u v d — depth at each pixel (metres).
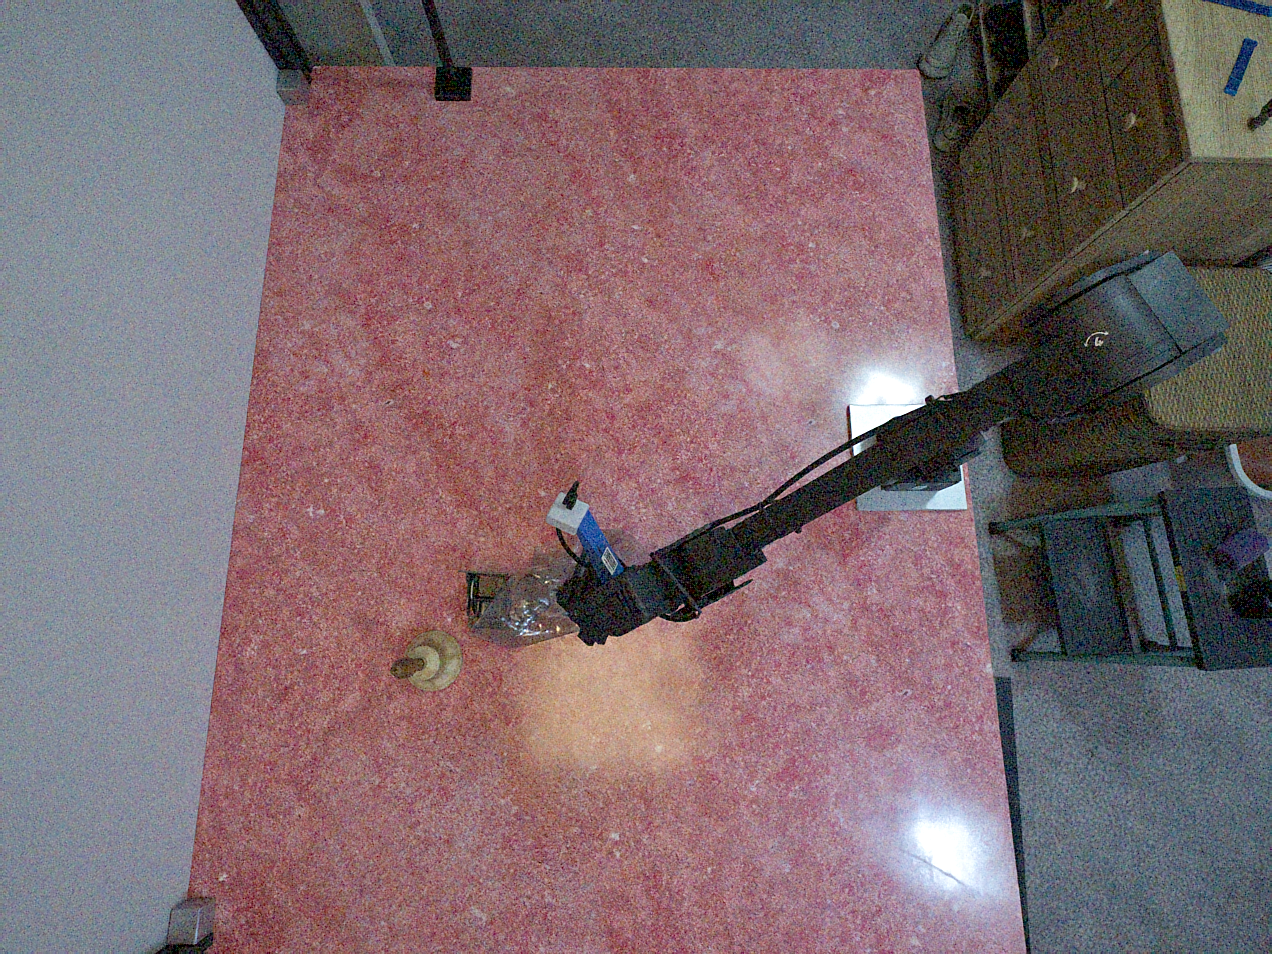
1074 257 1.503
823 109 1.135
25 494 0.628
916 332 1.048
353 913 0.858
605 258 1.068
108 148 0.732
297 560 0.955
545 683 0.924
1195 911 1.631
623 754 0.905
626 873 0.873
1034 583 1.801
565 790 0.894
